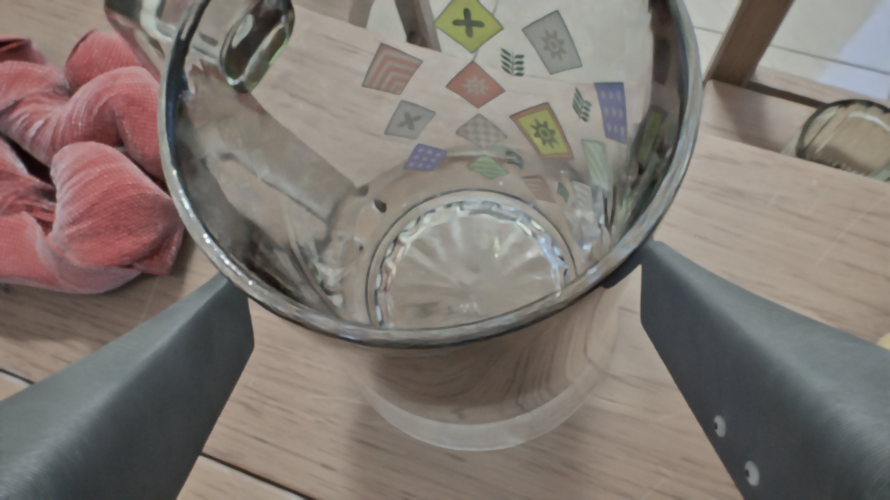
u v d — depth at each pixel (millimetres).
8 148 249
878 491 52
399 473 226
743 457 77
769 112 569
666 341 103
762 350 73
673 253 106
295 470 229
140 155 240
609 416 225
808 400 63
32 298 257
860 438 56
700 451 219
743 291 88
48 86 250
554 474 221
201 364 95
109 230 225
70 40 291
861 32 1075
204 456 236
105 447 69
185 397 89
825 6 1095
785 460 66
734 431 79
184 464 87
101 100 234
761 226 238
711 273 96
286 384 238
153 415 79
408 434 229
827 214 237
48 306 256
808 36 1082
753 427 73
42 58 272
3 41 279
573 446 223
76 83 254
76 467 64
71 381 75
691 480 216
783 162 244
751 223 239
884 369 66
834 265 232
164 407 82
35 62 268
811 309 228
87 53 254
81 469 64
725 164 246
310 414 234
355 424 232
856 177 240
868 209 236
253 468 231
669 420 222
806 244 235
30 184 242
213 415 98
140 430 76
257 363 241
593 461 221
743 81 576
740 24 521
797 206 239
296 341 242
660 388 226
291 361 240
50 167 253
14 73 246
